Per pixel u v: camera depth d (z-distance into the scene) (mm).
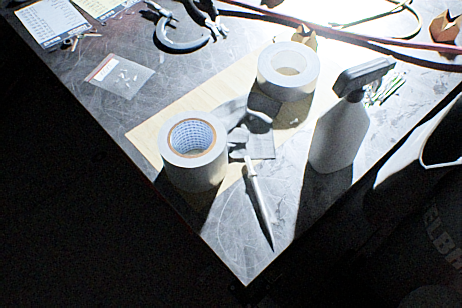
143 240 1635
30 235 1644
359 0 1073
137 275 1557
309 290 1528
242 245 699
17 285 1534
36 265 1577
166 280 1547
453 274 716
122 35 993
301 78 847
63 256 1597
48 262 1583
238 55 956
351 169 784
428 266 765
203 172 696
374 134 831
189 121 729
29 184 1774
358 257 1473
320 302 981
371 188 808
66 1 1063
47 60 944
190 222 722
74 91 892
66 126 1950
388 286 953
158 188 759
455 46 930
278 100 877
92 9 1046
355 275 1006
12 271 1563
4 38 1862
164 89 896
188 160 680
